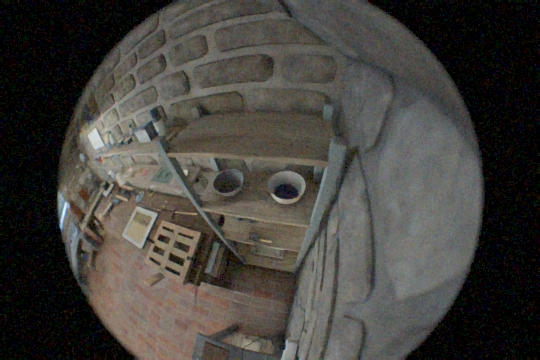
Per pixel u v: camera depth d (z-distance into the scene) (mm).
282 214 711
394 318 97
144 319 1128
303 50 383
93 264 1442
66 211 876
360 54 157
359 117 296
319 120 531
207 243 1067
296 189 765
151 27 211
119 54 260
